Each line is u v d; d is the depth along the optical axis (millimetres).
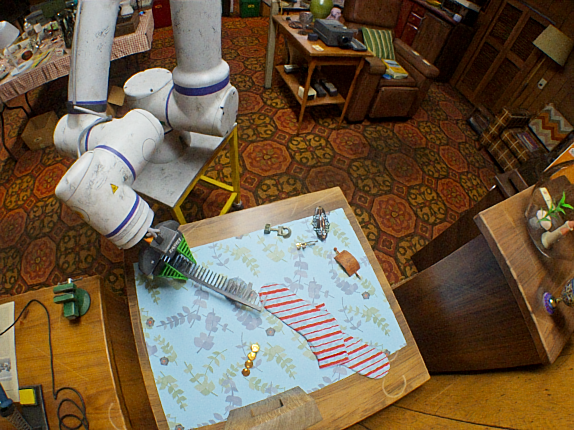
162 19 2838
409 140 2113
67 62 1161
